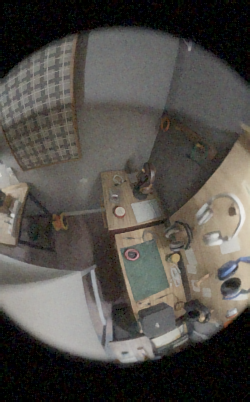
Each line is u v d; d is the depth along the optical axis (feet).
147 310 1.055
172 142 1.762
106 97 1.315
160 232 2.270
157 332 0.538
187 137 1.342
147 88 1.223
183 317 0.858
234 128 0.490
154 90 1.259
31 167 1.854
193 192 1.473
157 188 2.692
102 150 2.364
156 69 0.819
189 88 0.791
